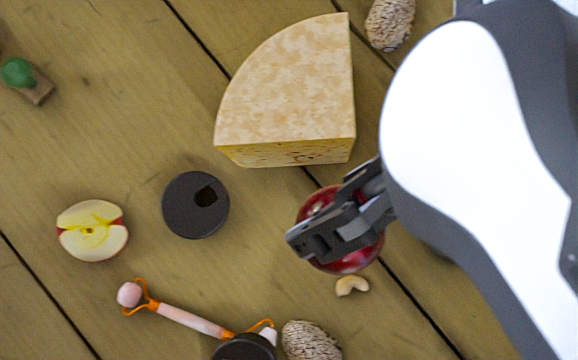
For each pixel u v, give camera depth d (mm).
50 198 901
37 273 894
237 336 853
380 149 391
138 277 889
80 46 915
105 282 890
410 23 886
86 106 909
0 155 908
